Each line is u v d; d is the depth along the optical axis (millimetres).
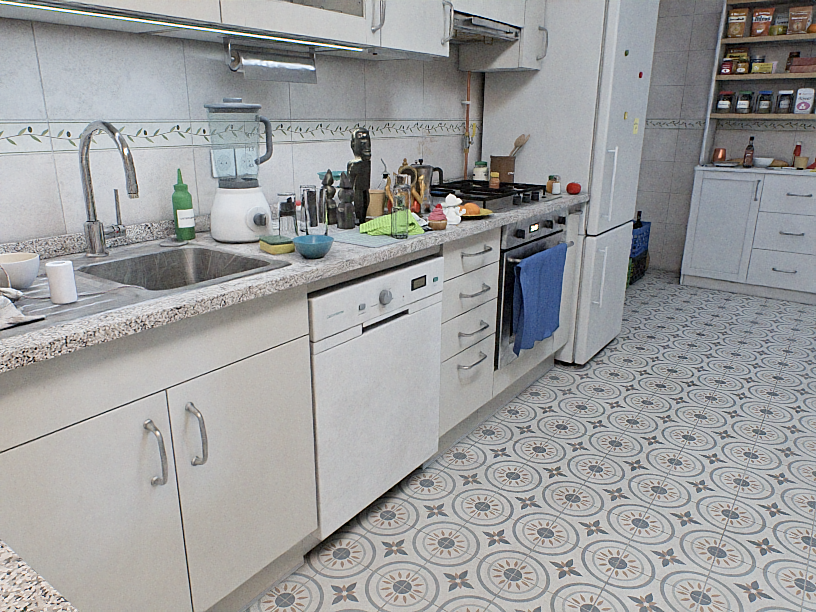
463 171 3067
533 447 2390
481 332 2276
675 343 3495
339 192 1900
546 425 2560
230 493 1395
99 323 1047
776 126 4437
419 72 2627
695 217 4517
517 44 2666
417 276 1839
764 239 4287
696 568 1755
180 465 1267
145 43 1632
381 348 1762
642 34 2892
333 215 1997
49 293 1226
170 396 1216
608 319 3286
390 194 2084
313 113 2170
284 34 1623
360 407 1731
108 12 1263
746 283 4449
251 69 1703
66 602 451
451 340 2102
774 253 4271
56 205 1524
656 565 1766
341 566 1754
